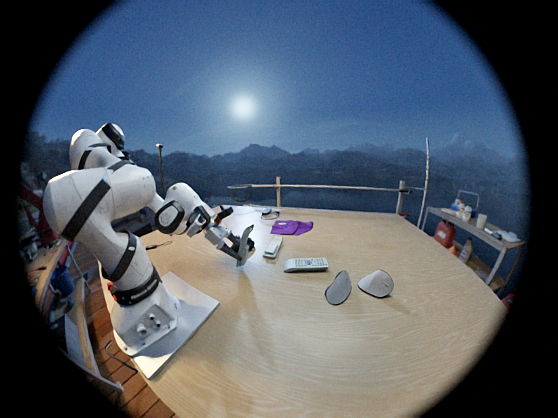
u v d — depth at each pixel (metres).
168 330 0.165
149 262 0.207
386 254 0.435
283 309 0.283
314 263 0.432
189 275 0.391
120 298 0.120
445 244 0.632
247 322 0.244
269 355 0.163
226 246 0.395
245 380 0.108
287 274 0.420
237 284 0.375
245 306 0.293
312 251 0.548
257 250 0.579
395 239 0.529
